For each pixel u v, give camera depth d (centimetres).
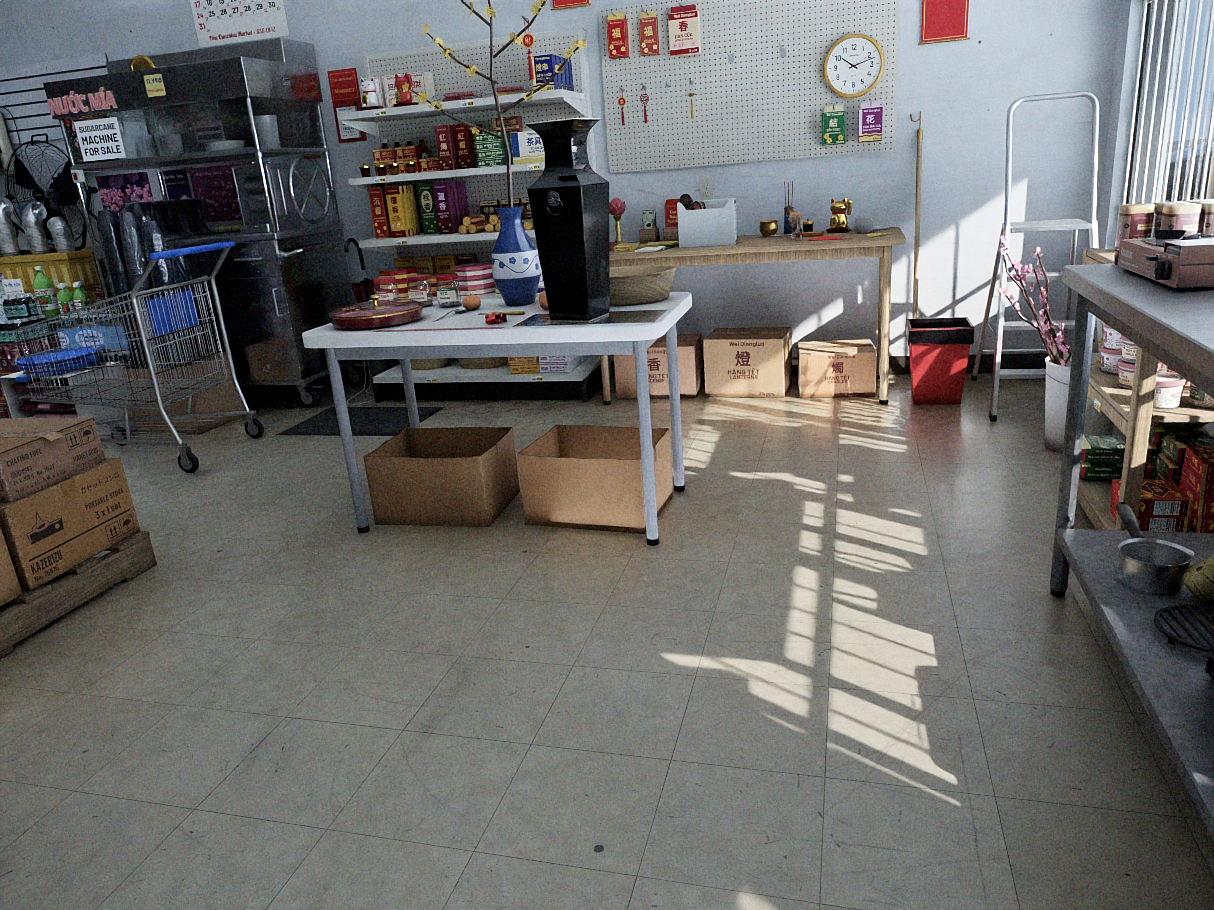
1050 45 386.0
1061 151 398.3
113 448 432.0
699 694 195.1
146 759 188.2
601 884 145.7
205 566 284.5
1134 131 371.9
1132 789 156.9
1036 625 211.5
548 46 436.7
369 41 466.1
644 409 258.5
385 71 462.9
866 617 221.3
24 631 242.6
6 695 217.7
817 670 200.5
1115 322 176.2
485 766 177.1
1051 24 383.4
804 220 437.7
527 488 291.8
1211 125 286.2
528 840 156.6
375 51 467.0
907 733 176.7
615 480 278.9
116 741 195.4
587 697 197.4
